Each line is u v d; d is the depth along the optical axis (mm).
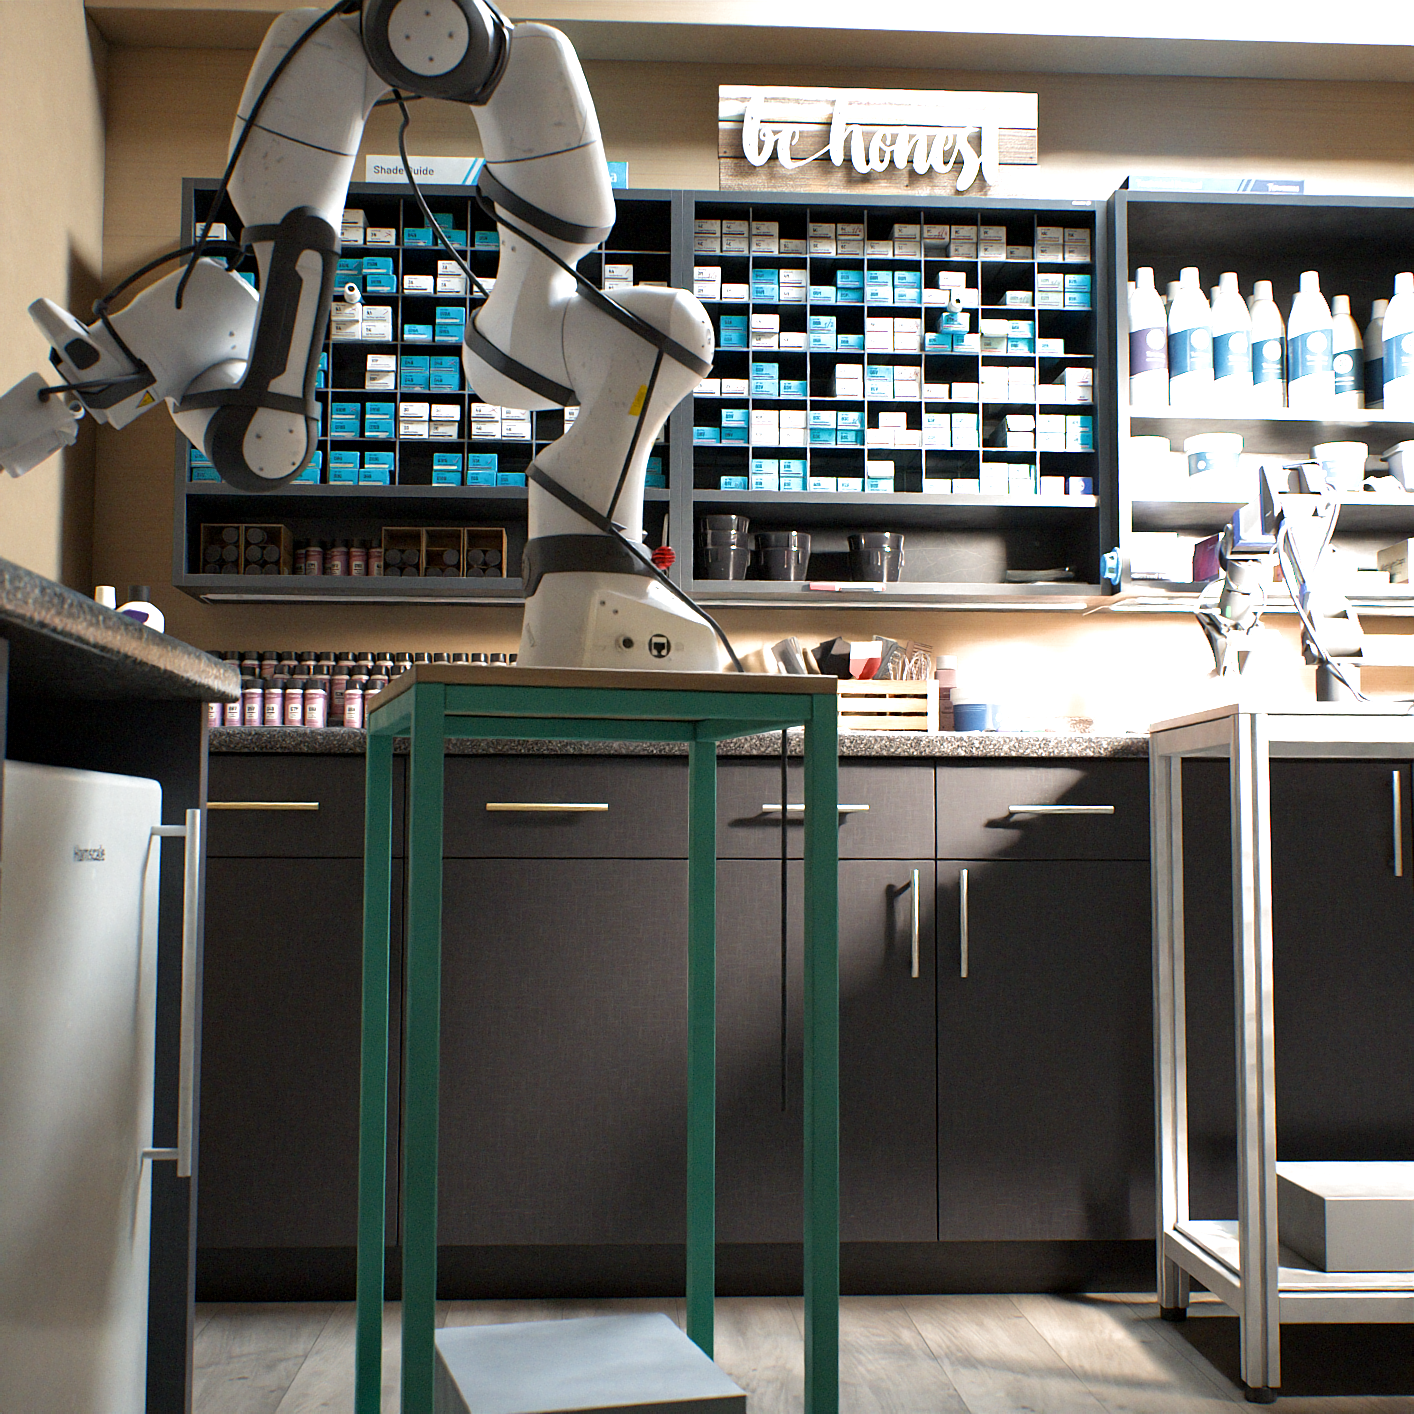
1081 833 2956
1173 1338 2705
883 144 3400
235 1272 2900
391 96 3591
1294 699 3604
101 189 3528
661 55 3598
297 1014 2863
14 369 3022
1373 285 3667
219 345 1659
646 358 1701
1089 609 3533
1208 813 2970
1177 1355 2615
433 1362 1468
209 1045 2851
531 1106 2873
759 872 2921
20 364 3052
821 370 3523
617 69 3622
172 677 1564
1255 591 3175
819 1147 1573
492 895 2894
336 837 2887
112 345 1615
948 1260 2966
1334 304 3548
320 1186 2845
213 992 2858
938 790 2948
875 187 3393
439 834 1500
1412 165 3702
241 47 3569
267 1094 2851
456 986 2880
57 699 1798
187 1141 1683
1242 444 3546
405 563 3402
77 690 1688
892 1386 2461
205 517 3421
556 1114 2874
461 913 2889
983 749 2927
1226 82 3692
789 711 1595
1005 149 3413
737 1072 2895
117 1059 1593
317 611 3507
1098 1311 2859
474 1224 2854
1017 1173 2909
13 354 3016
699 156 3618
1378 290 3667
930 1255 2965
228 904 2869
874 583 3308
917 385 3389
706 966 1949
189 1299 1768
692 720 1972
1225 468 3356
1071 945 2941
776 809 2897
